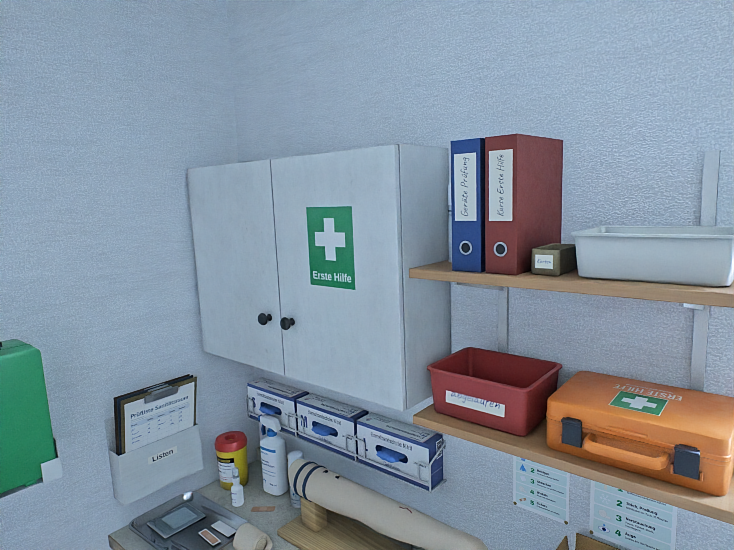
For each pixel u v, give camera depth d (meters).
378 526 1.229
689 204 0.903
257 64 1.590
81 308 1.383
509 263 0.896
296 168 1.240
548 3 1.007
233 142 1.704
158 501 1.594
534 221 0.930
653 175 0.932
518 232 0.885
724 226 0.874
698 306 0.853
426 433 1.334
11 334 1.264
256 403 1.735
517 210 0.875
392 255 1.086
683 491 0.771
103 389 1.442
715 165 0.860
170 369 1.592
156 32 1.482
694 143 0.885
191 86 1.576
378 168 1.077
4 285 1.246
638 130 0.938
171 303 1.579
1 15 1.202
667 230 0.883
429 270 0.992
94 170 1.382
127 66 1.428
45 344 1.323
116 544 1.443
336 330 1.231
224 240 1.481
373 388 1.179
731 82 0.840
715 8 0.840
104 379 1.442
